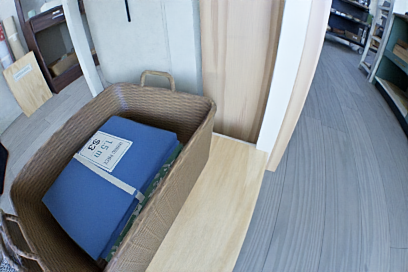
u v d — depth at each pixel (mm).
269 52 335
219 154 406
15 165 594
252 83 408
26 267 91
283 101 300
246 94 438
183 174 251
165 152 302
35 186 225
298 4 175
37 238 139
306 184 562
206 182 355
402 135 730
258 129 503
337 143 697
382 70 1107
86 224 192
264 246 428
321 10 223
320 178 575
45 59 1120
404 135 730
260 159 393
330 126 781
